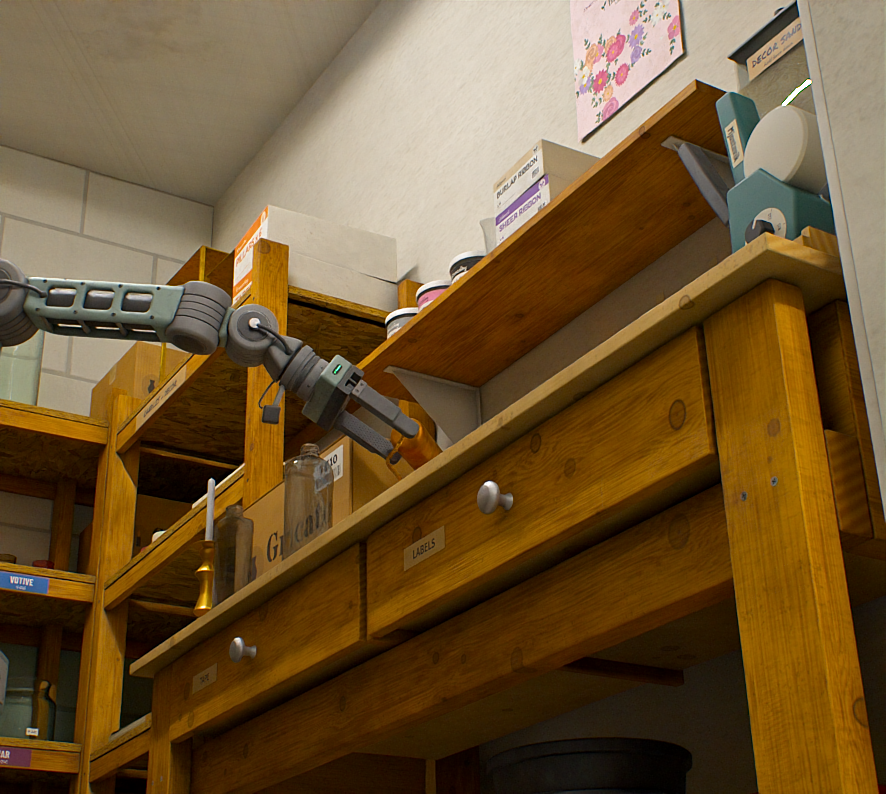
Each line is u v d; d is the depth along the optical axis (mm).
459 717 2101
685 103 1965
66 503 3691
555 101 2739
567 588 1416
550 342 2575
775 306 1184
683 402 1252
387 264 3045
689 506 1281
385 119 3414
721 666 2011
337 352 3040
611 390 1349
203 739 2240
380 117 3443
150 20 3632
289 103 3953
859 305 1132
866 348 1116
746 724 1944
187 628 2103
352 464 2081
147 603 3326
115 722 3120
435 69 3233
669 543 1295
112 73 3817
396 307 3018
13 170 4073
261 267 2794
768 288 1193
